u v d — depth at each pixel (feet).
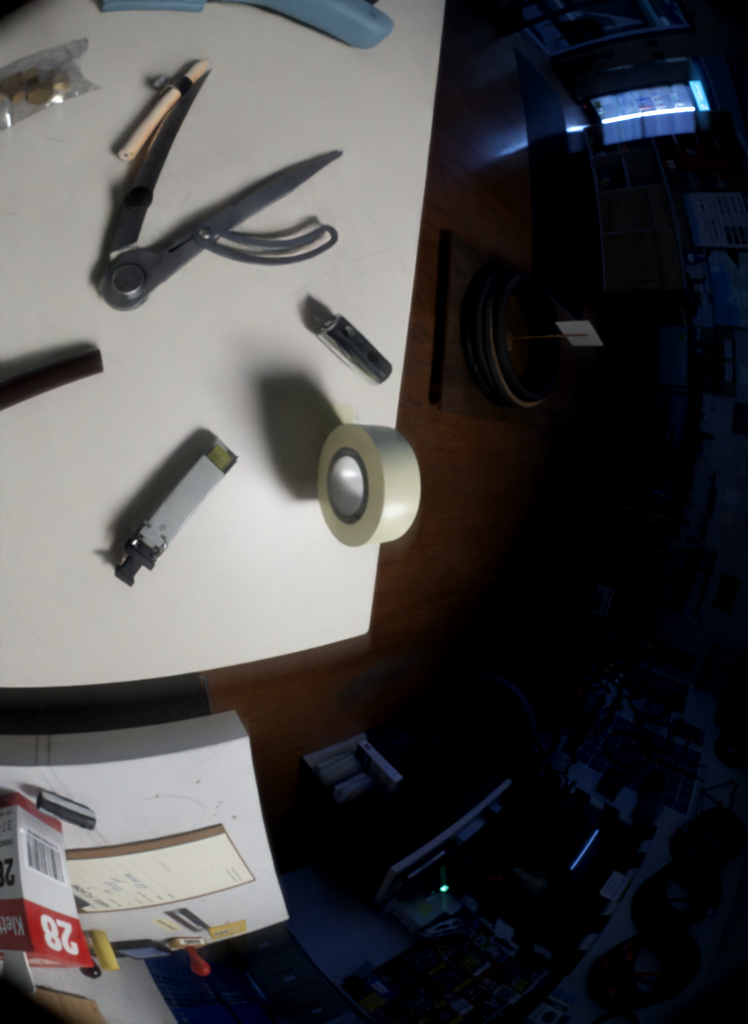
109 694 0.587
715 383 12.003
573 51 4.214
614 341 9.421
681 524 13.270
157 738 0.508
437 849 3.205
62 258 0.254
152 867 0.436
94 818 0.340
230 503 0.494
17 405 0.272
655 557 10.520
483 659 7.593
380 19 0.233
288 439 0.530
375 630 5.038
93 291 0.299
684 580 13.734
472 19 2.854
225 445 0.469
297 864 5.344
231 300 0.421
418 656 5.887
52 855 0.202
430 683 6.396
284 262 0.426
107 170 0.237
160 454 0.415
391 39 0.355
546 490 7.564
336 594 0.654
